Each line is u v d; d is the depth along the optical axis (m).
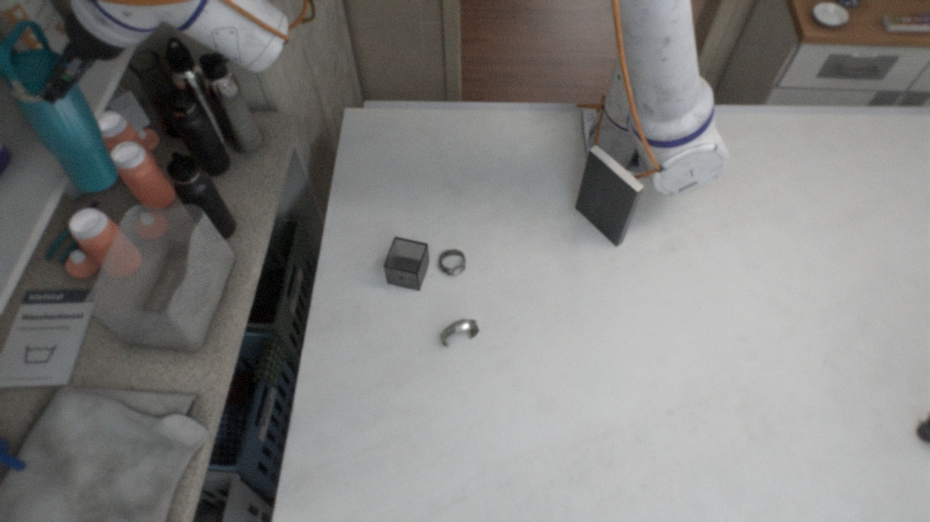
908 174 1.532
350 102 2.373
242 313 1.267
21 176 1.109
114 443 1.111
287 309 1.831
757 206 1.483
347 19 2.267
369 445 1.190
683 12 0.955
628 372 1.265
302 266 1.968
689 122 1.149
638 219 1.465
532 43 3.003
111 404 1.101
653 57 1.012
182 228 1.258
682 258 1.408
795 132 1.607
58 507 1.029
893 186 1.512
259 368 1.635
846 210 1.476
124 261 1.207
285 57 1.624
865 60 1.821
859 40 1.751
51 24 1.196
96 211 1.206
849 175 1.531
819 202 1.489
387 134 1.611
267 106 1.568
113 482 1.082
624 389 1.246
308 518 1.122
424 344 1.300
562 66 2.917
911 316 1.329
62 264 1.328
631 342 1.300
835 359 1.278
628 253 1.416
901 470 1.162
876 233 1.441
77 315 1.258
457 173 1.542
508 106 1.666
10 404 1.167
